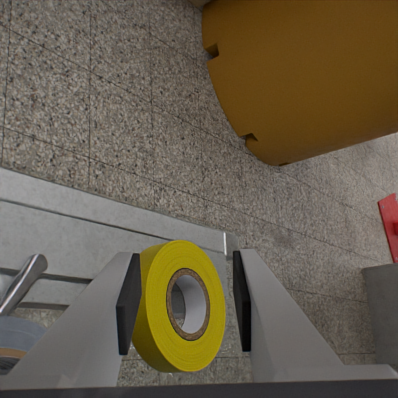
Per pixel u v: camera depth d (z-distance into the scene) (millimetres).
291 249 2664
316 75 2154
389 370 72
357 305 3213
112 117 1799
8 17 1532
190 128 2167
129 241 365
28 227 301
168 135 2035
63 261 316
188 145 2129
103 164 1716
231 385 54
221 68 2339
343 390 53
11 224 293
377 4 1955
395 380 55
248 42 2253
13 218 295
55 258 312
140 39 2023
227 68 2324
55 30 1672
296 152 2523
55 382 71
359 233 3515
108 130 1769
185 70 2231
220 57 2334
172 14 2244
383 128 2317
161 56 2111
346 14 2019
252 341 115
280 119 2335
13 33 1534
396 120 2249
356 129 2319
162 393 53
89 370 88
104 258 343
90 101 1730
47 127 1561
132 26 2000
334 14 2043
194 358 351
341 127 2311
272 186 2646
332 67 2112
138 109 1922
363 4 1981
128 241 364
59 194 325
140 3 2074
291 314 101
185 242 371
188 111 2182
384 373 71
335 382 54
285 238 2638
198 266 377
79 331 95
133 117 1889
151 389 54
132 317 128
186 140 2125
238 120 2406
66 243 321
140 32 2033
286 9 2152
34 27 1604
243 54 2272
